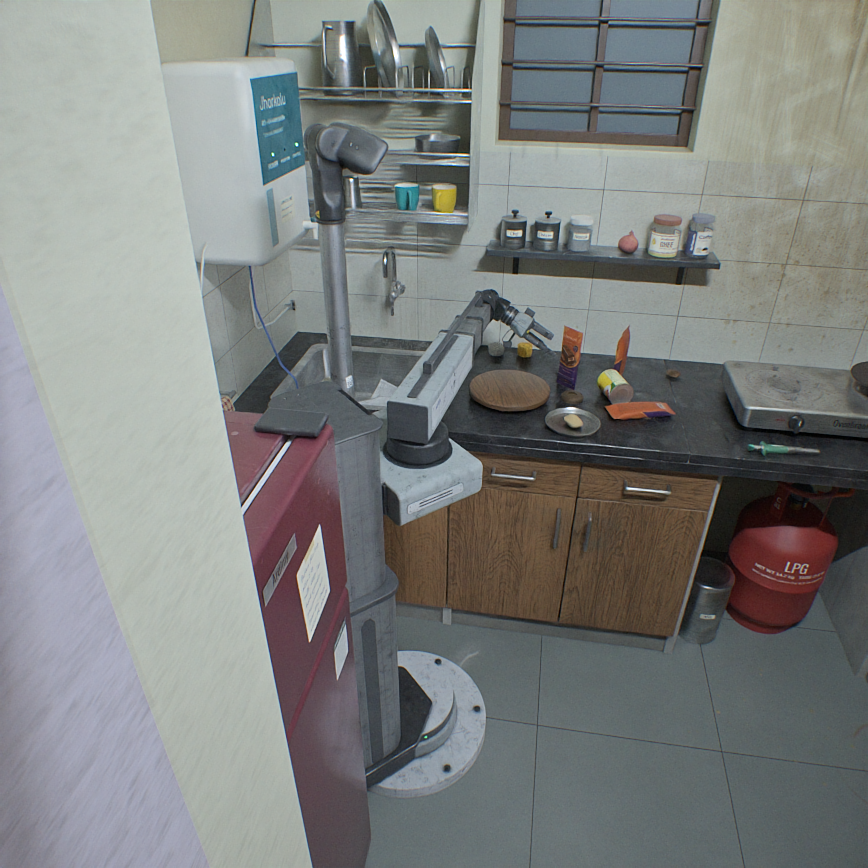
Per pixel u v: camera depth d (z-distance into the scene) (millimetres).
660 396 2072
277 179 1672
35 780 255
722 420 1946
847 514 2337
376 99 1814
